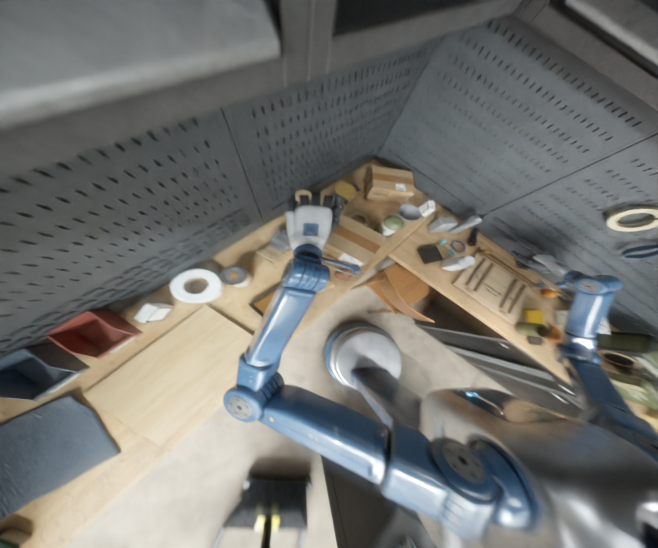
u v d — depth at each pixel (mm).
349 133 718
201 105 169
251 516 1152
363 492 877
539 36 519
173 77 123
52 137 127
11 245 307
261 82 187
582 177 692
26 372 528
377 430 422
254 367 439
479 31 568
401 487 353
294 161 630
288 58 185
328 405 462
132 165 329
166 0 107
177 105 157
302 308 404
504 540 363
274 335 416
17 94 92
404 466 355
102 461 553
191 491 1225
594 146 619
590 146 623
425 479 341
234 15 126
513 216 942
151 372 627
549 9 394
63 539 502
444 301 1776
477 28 565
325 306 820
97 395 585
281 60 182
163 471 1227
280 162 586
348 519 830
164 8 108
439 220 978
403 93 745
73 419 567
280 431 437
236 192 563
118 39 103
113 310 629
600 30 382
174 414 608
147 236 475
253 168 530
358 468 387
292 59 188
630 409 561
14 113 95
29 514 503
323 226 447
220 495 1246
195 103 164
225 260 794
